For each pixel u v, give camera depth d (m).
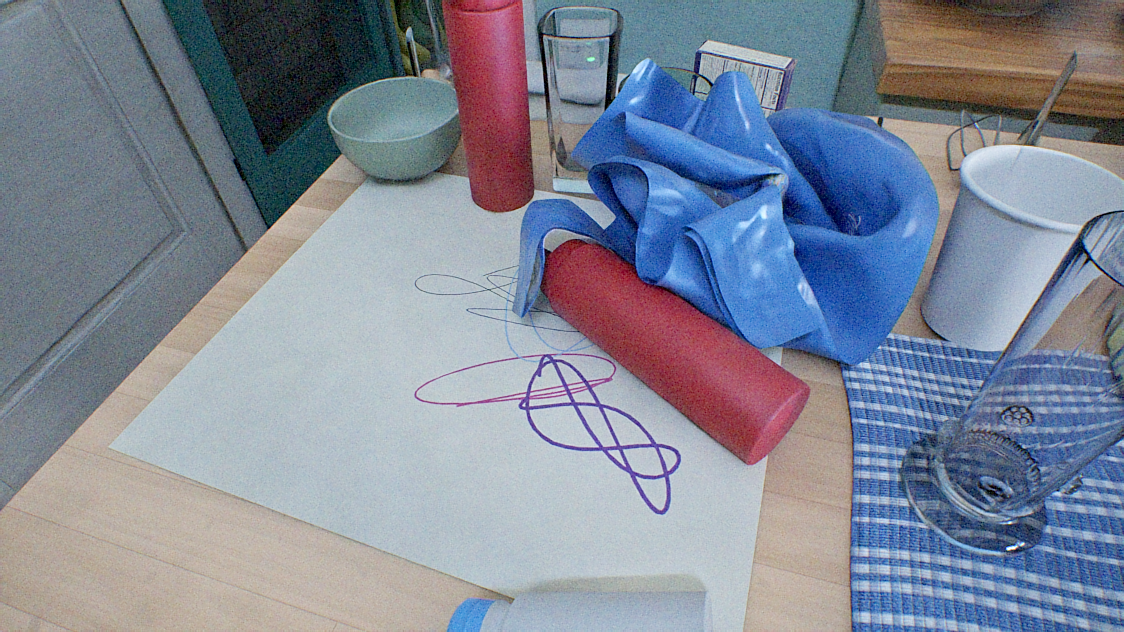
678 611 0.235
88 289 1.340
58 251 1.261
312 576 0.312
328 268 0.475
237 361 0.412
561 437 0.363
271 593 0.306
